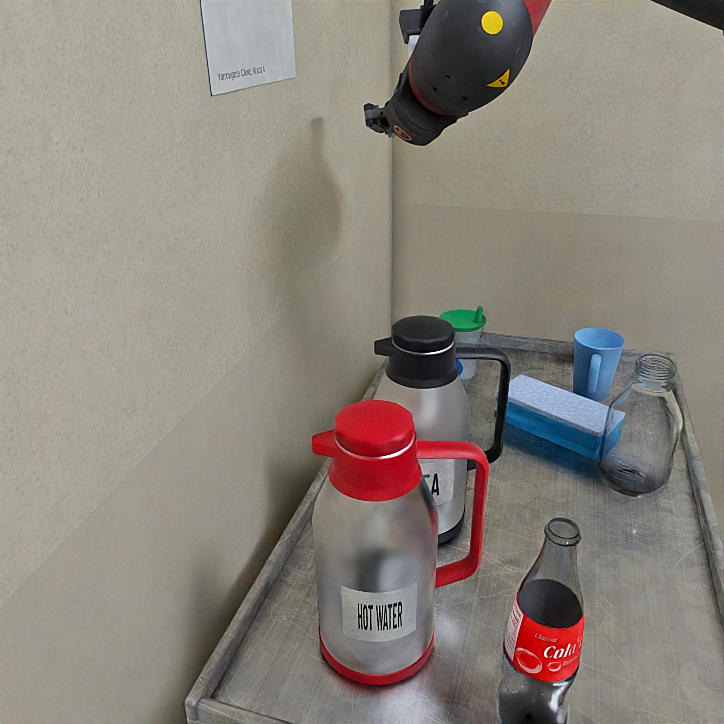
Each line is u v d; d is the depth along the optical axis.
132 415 0.532
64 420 0.454
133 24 0.477
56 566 0.464
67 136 0.426
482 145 1.210
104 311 0.483
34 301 0.415
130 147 0.490
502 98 1.164
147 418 0.554
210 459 0.674
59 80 0.414
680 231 1.181
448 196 1.271
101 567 0.515
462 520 0.758
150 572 0.587
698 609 0.652
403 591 0.534
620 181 1.171
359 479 0.503
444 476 0.695
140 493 0.556
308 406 0.956
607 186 1.181
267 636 0.632
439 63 0.561
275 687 0.583
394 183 1.289
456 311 1.072
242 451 0.749
